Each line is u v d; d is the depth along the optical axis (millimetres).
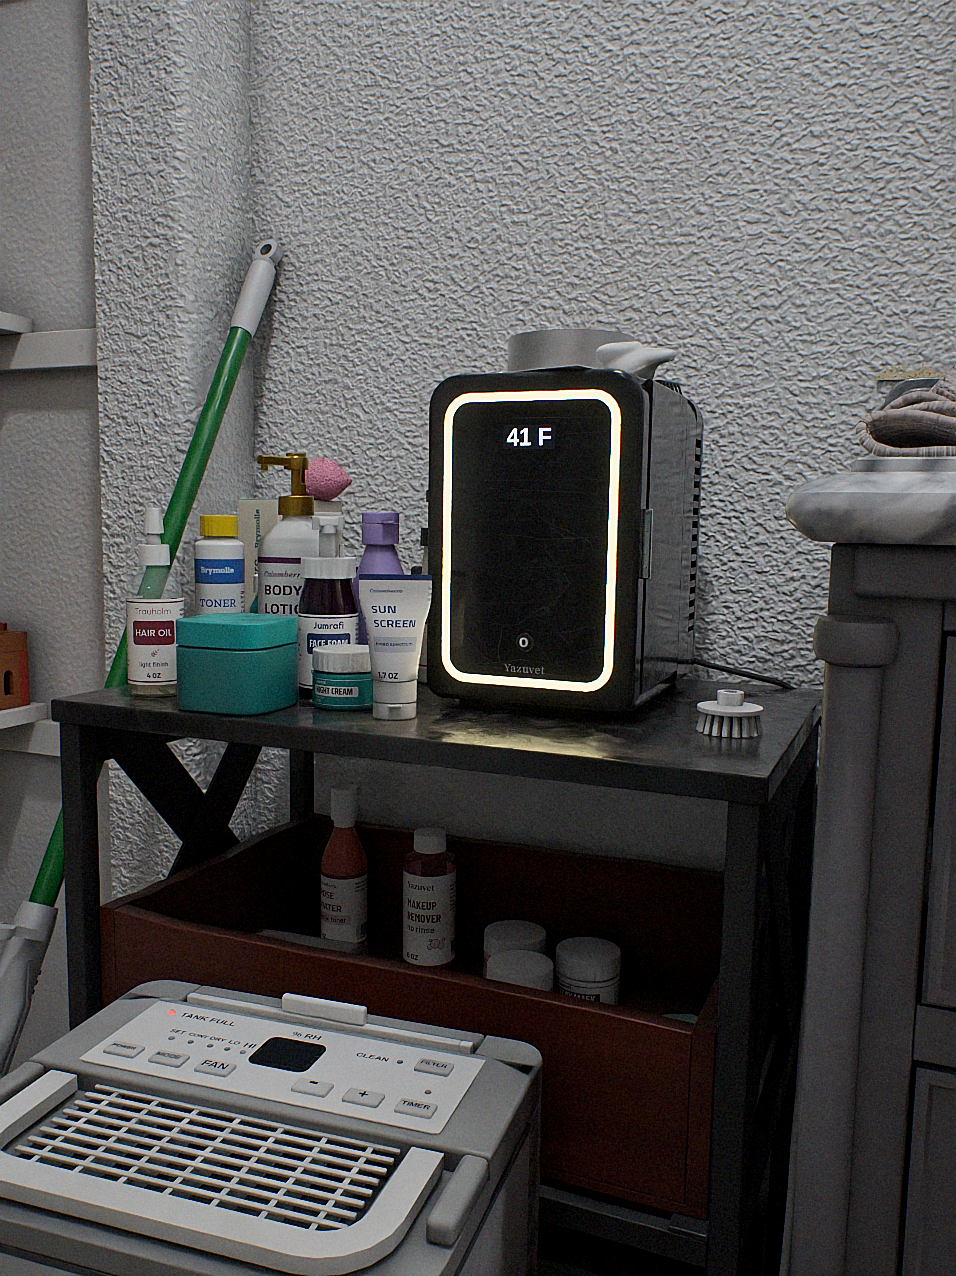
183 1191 535
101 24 1071
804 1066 468
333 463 1030
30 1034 1357
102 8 1068
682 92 966
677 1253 680
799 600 974
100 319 1111
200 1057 647
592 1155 711
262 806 1237
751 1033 651
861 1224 472
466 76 1045
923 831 444
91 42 1078
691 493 905
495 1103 604
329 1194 532
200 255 1084
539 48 1014
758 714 733
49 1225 515
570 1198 712
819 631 441
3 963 887
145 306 1087
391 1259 495
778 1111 832
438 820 1147
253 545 1005
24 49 1193
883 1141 464
